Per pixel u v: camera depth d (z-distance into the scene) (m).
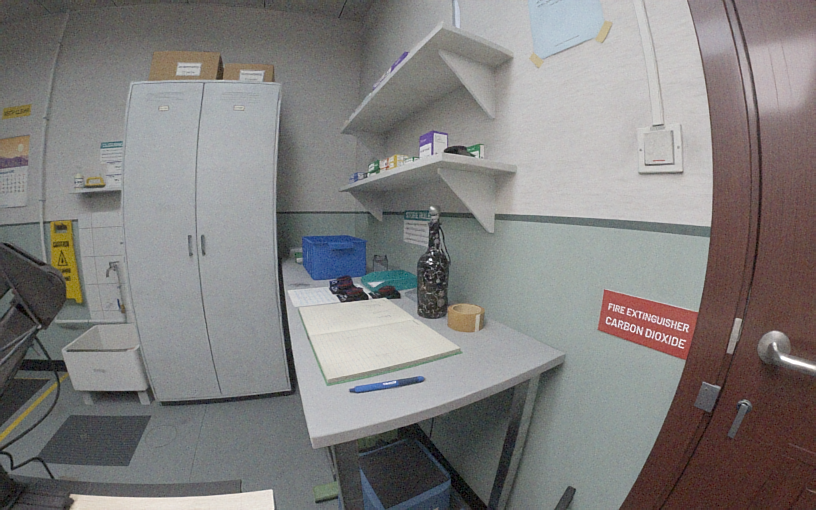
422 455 0.775
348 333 0.660
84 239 1.239
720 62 0.246
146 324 1.152
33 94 0.864
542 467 0.613
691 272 0.348
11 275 0.147
